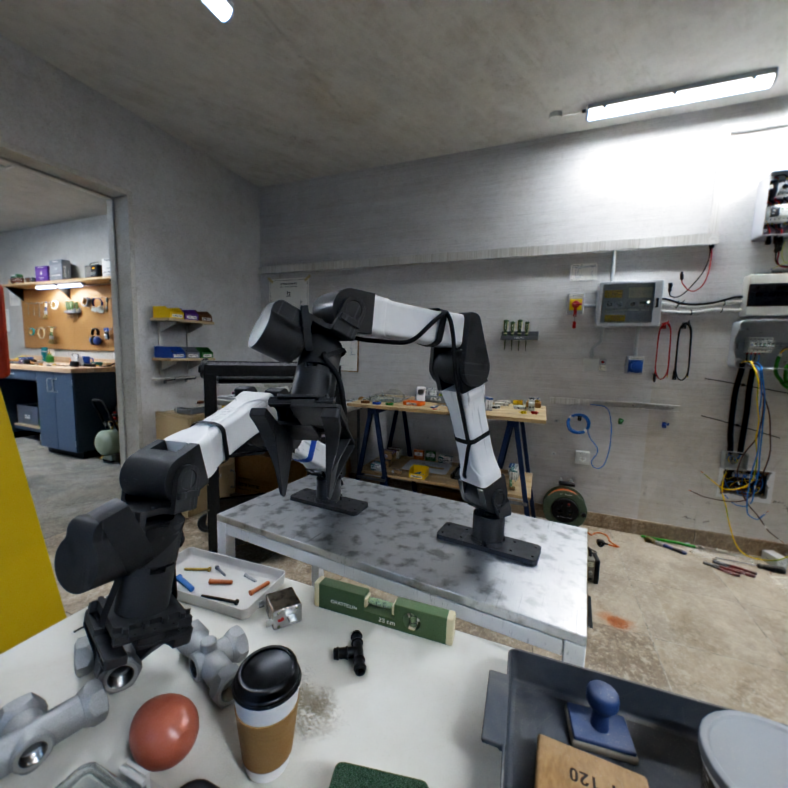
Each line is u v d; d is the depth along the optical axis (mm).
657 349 2316
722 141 2127
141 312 2468
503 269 2659
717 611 1747
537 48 1765
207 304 2944
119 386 2518
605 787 350
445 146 2625
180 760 374
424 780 380
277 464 475
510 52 1792
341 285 3157
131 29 1718
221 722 433
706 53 1768
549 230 2525
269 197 3347
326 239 3170
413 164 2831
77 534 374
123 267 2410
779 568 2068
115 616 428
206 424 532
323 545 763
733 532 2298
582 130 2397
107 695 463
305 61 1882
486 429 710
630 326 2317
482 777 384
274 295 3422
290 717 370
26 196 3730
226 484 2776
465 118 2306
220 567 730
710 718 369
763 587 1941
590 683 427
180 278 2713
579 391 2547
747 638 1582
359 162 2880
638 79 1945
